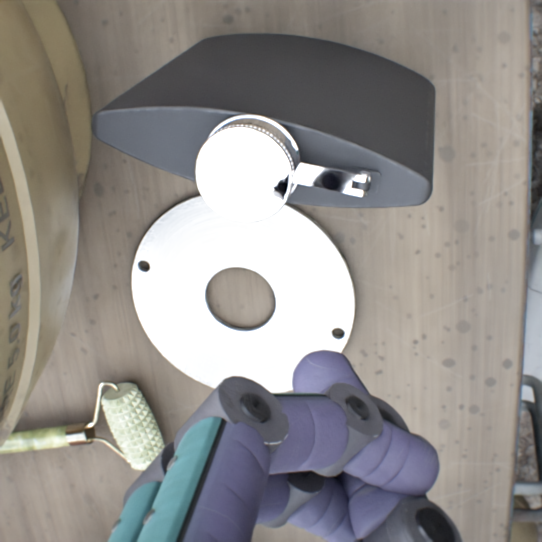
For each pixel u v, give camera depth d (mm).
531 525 1363
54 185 237
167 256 360
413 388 365
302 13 310
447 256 337
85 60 335
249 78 245
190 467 96
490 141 314
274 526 132
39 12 315
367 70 282
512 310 340
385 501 127
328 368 146
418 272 342
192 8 317
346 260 347
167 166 222
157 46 326
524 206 322
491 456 371
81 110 337
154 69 330
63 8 328
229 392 109
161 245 358
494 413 362
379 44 308
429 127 251
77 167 344
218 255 354
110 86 337
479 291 340
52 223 237
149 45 327
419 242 337
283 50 286
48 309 246
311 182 211
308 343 363
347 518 132
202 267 358
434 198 328
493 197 323
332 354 149
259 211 205
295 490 127
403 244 339
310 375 146
